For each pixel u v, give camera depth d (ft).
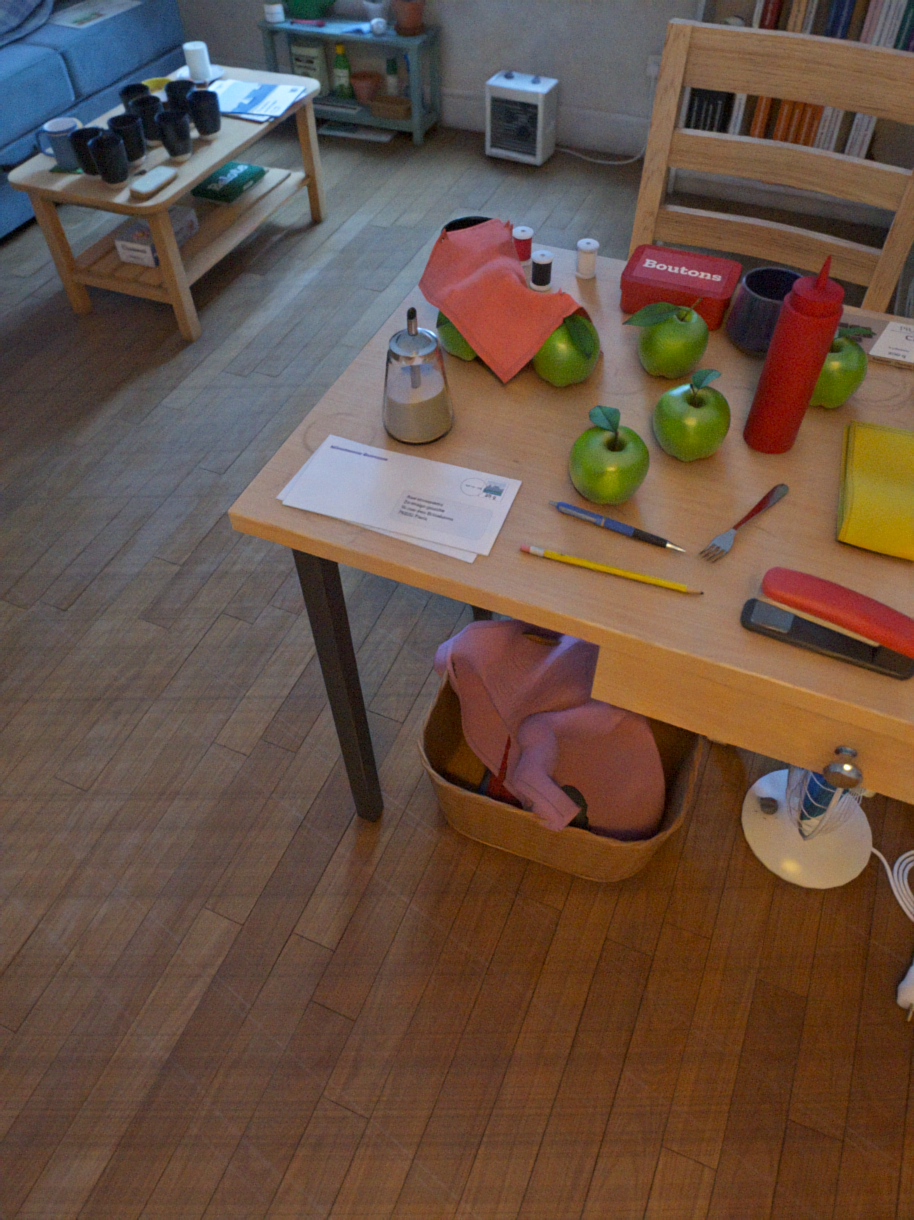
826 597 2.289
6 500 6.390
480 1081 3.889
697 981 4.149
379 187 9.513
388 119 10.116
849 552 2.648
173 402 7.104
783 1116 3.774
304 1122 3.794
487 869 4.528
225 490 6.414
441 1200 3.600
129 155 6.913
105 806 4.791
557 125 10.003
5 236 8.985
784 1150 3.691
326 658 3.524
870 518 2.628
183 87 7.374
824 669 2.372
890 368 3.246
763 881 4.458
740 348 3.301
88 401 7.137
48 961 4.253
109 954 4.273
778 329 2.643
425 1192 3.619
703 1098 3.827
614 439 2.665
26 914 4.406
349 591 5.765
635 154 9.897
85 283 7.666
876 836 4.602
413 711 5.157
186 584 5.828
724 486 2.844
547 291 3.620
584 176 9.609
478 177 9.635
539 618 2.566
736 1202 3.574
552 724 4.481
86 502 6.360
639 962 4.211
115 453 6.708
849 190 3.916
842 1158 3.665
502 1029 4.028
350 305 7.990
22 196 8.698
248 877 4.518
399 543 2.702
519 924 4.341
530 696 4.607
